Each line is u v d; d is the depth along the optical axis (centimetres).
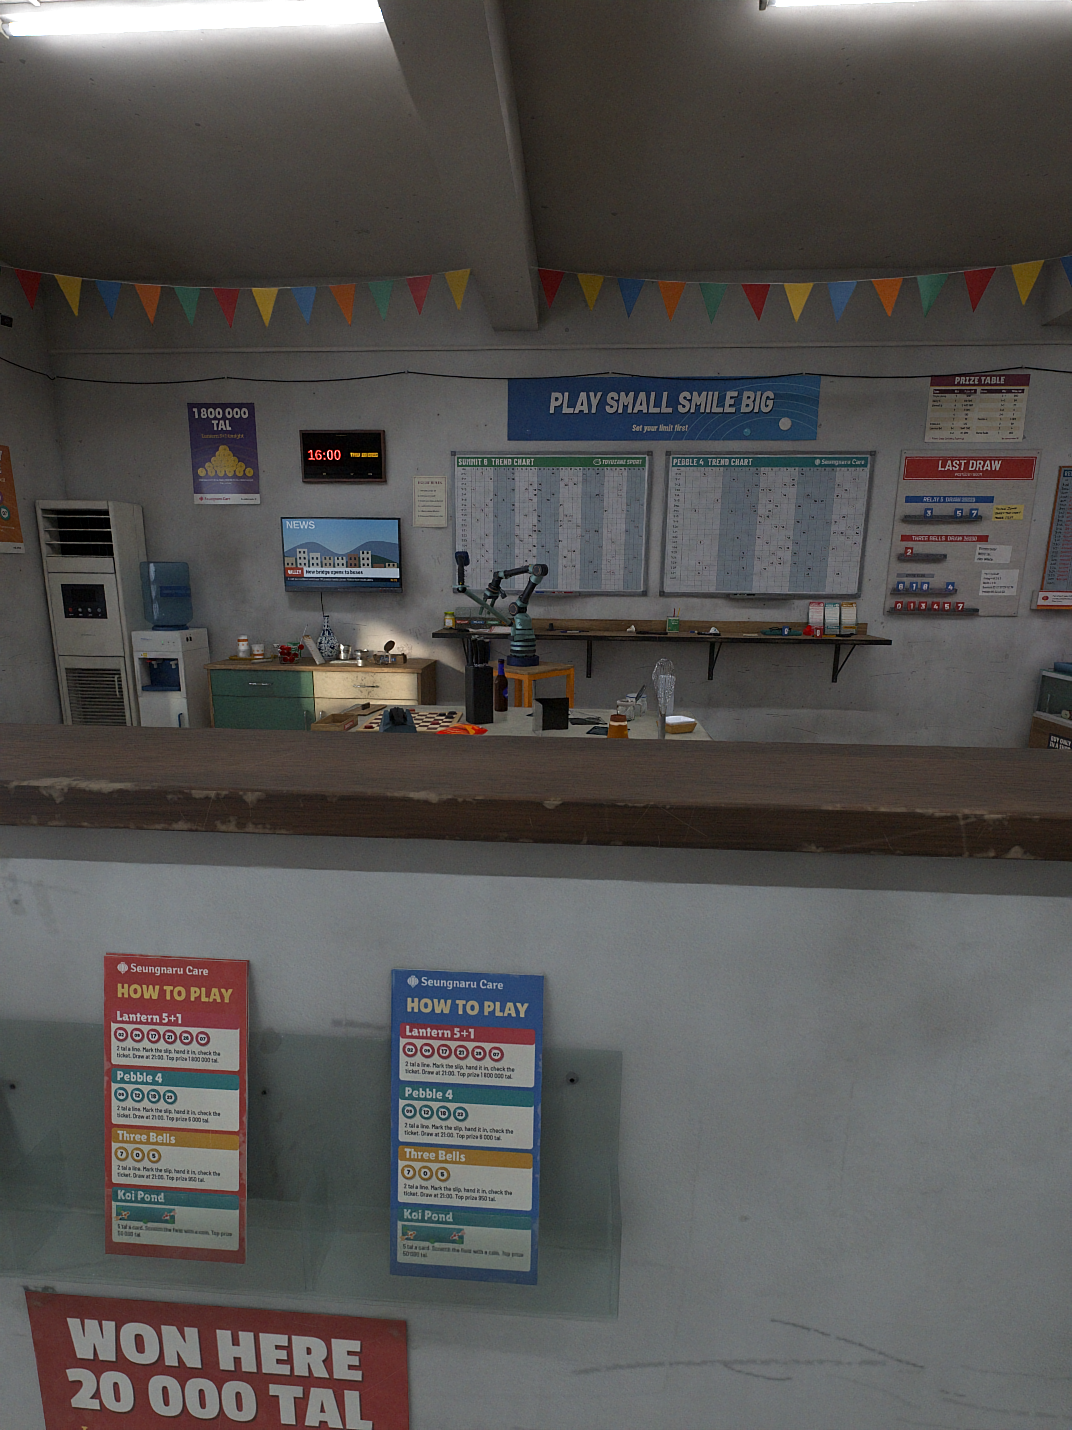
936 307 381.8
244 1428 54.5
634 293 318.2
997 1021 43.7
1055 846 39.2
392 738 54.7
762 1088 45.8
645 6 206.2
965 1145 45.7
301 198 314.7
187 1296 52.5
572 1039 45.9
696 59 227.2
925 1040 44.3
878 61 227.3
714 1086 46.0
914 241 349.2
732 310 388.6
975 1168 46.0
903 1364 49.5
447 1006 45.4
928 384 389.8
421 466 416.4
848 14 208.4
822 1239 47.8
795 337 389.3
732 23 212.2
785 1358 50.1
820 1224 47.6
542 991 44.9
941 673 421.3
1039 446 392.5
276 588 437.1
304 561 419.2
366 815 41.5
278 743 52.7
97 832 45.1
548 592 424.7
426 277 325.0
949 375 387.3
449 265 382.0
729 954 44.0
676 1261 49.0
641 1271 49.4
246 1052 46.4
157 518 433.0
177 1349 53.4
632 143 272.0
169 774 44.5
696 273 386.1
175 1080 46.8
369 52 225.6
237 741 53.2
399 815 41.4
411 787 42.3
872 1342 49.3
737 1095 46.0
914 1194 46.7
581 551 418.9
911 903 42.5
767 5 197.5
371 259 375.6
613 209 321.5
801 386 394.1
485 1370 52.1
